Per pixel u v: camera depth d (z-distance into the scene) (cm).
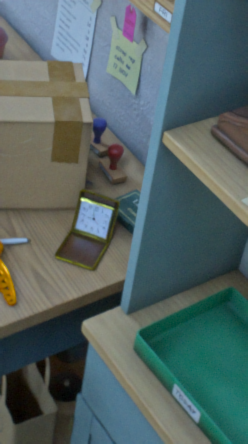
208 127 117.7
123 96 171.3
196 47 110.1
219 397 124.6
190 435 118.8
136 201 156.0
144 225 124.8
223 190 107.1
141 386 124.5
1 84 148.1
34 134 142.8
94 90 180.5
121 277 142.3
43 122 141.7
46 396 169.2
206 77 114.6
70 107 145.8
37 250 144.3
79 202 148.2
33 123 141.4
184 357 129.8
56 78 152.6
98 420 139.2
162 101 113.2
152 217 124.9
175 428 119.4
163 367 123.6
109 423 134.8
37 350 143.2
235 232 141.2
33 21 197.1
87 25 176.4
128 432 129.8
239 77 118.9
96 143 169.1
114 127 177.0
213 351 131.7
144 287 134.0
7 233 146.5
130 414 127.7
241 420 121.8
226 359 130.8
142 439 126.3
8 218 149.6
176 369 127.7
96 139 168.7
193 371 127.8
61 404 192.0
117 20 166.8
